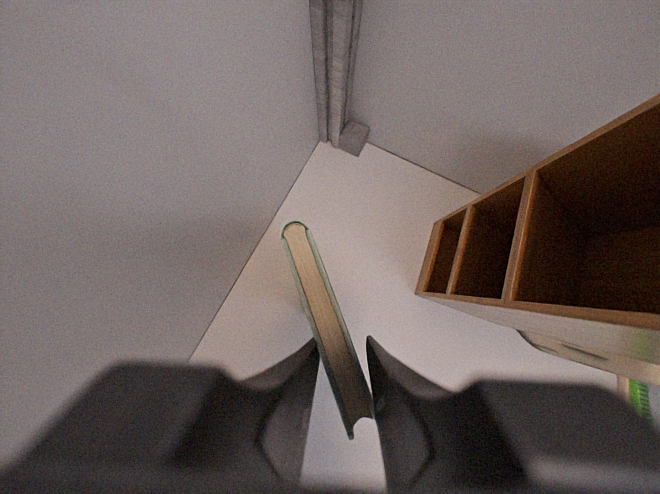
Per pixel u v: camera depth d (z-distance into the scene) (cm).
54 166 9.5
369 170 36.8
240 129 18.8
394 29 21.2
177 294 21.5
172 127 13.3
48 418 15.0
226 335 31.6
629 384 29.7
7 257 9.5
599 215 20.0
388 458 8.1
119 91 10.3
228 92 15.9
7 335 10.8
